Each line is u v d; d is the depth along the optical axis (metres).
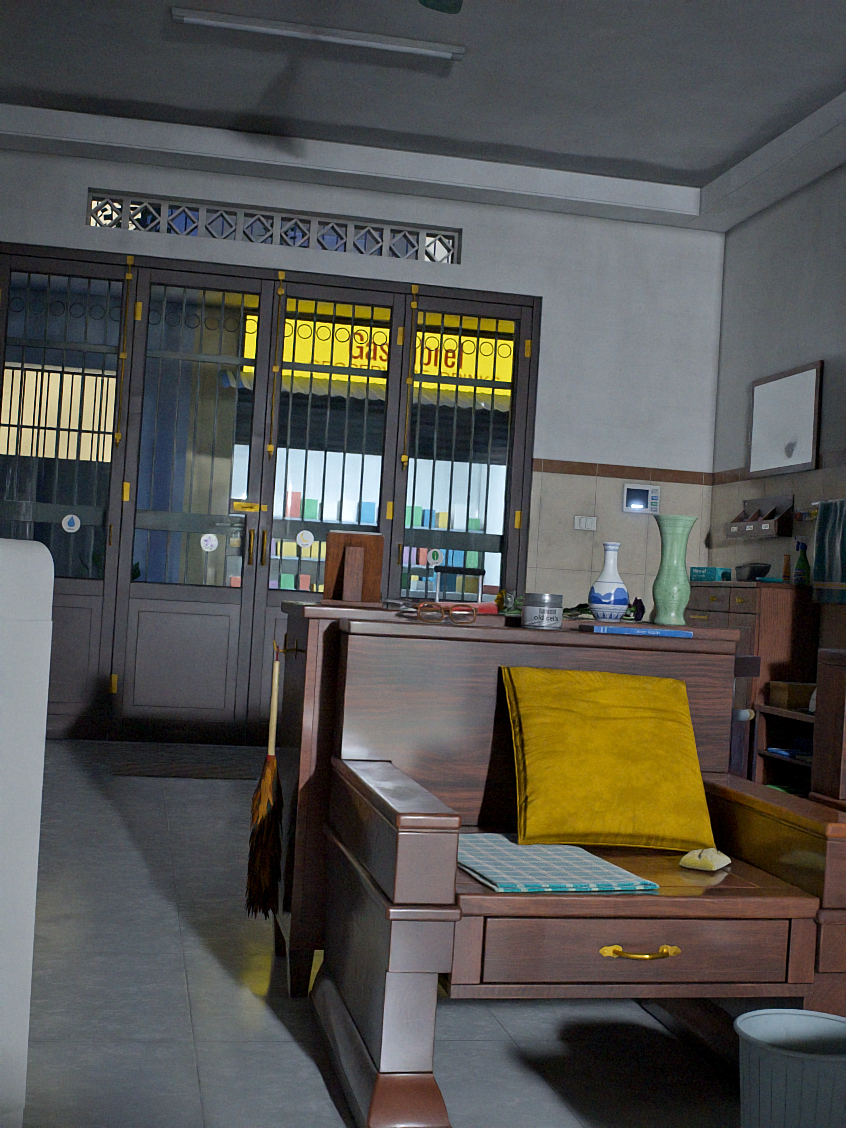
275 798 2.967
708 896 2.176
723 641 2.816
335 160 6.800
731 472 7.222
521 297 7.294
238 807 5.153
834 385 6.188
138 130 6.610
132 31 5.753
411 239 7.248
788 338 6.668
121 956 3.038
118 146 6.593
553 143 6.883
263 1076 2.351
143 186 6.871
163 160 6.779
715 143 6.724
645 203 7.123
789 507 6.496
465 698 2.710
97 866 3.958
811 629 6.167
